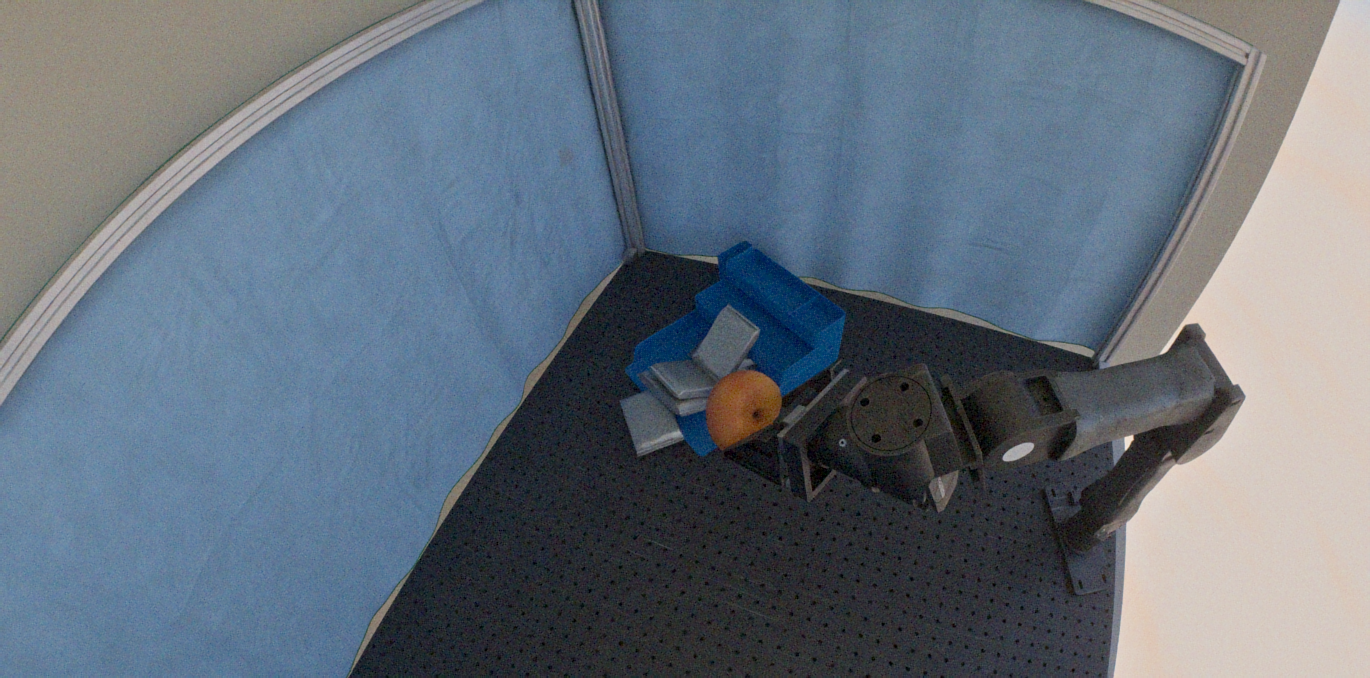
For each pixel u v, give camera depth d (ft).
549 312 3.165
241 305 1.381
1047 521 2.226
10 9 0.454
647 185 3.420
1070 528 2.077
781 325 3.054
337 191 1.629
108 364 0.929
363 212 1.771
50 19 0.589
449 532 2.549
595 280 3.630
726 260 3.125
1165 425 1.107
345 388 1.917
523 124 2.500
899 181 2.687
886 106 2.371
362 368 1.970
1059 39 1.720
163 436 1.146
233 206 1.263
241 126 1.112
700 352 2.961
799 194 3.008
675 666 2.049
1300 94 2.007
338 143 1.565
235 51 1.330
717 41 2.497
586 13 2.460
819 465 1.415
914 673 1.897
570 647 2.134
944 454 1.014
